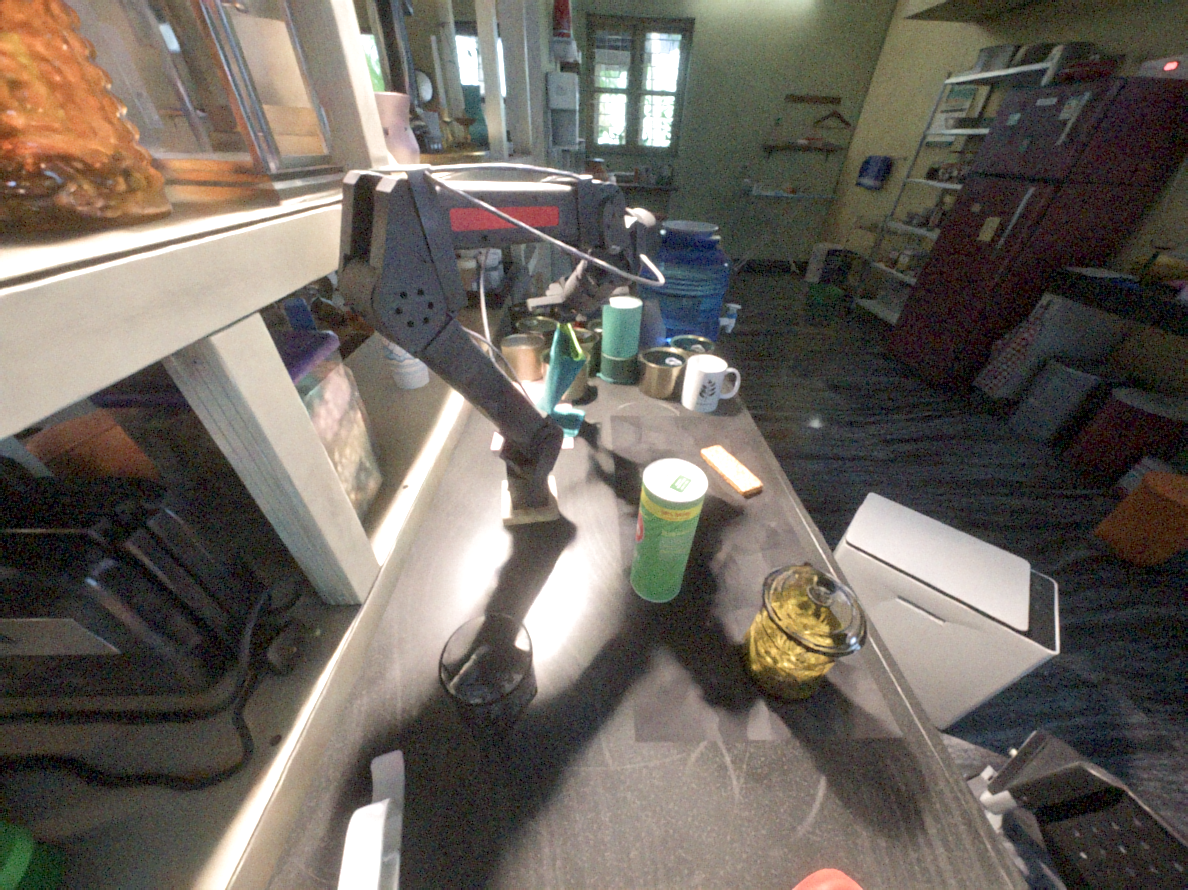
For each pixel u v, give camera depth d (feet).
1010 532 5.712
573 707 1.342
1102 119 6.297
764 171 15.918
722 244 17.481
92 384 0.636
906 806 1.170
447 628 1.541
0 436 0.537
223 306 0.865
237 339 0.900
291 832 1.080
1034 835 2.253
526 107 5.202
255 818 0.979
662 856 1.069
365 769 1.192
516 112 7.988
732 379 9.164
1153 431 6.081
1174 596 4.959
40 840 0.886
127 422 1.197
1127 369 7.472
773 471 2.364
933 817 1.153
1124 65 7.568
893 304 12.152
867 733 1.311
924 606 3.276
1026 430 7.681
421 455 2.105
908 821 1.144
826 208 16.754
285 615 1.389
